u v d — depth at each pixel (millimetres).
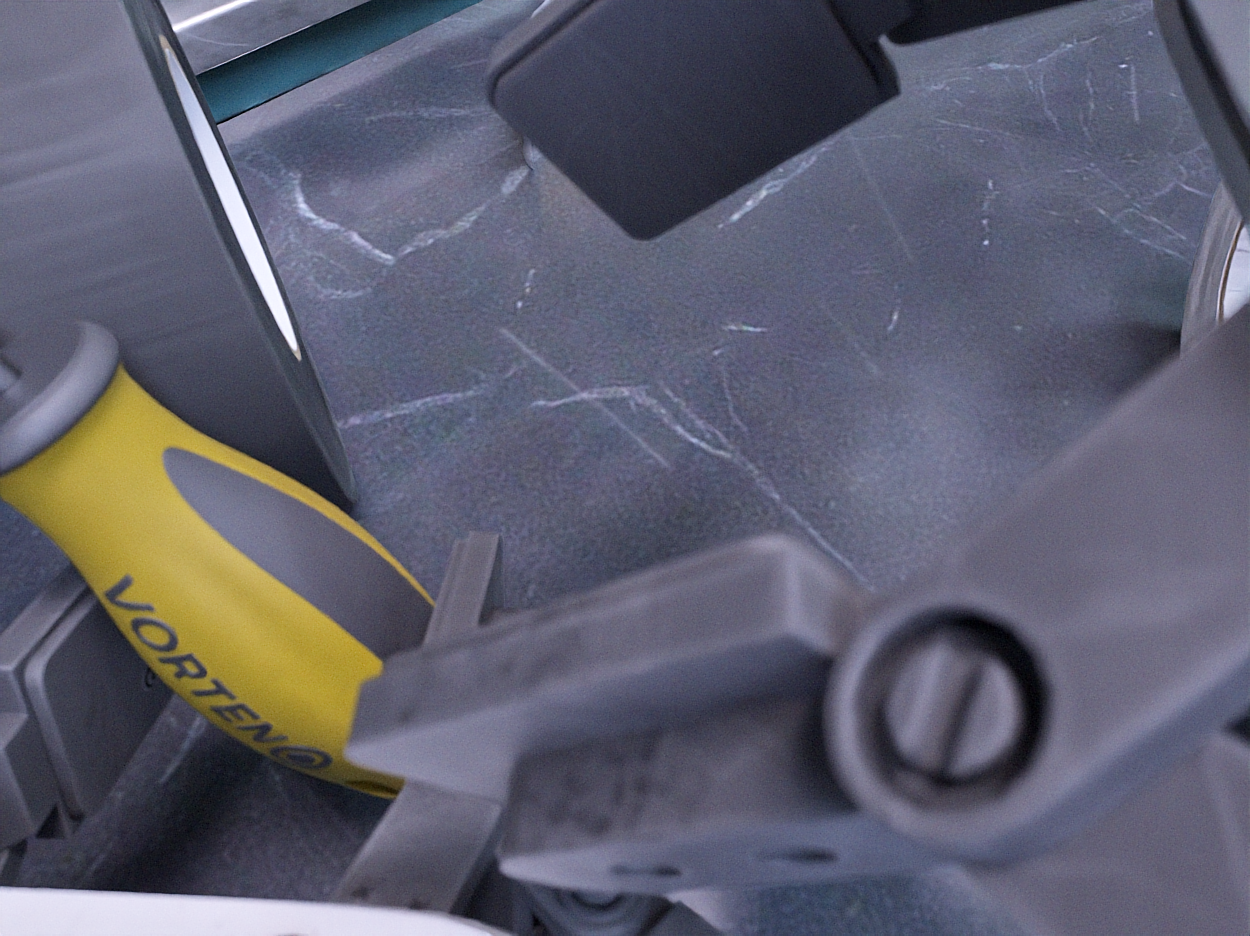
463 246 296
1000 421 259
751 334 276
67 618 127
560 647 56
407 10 473
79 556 117
